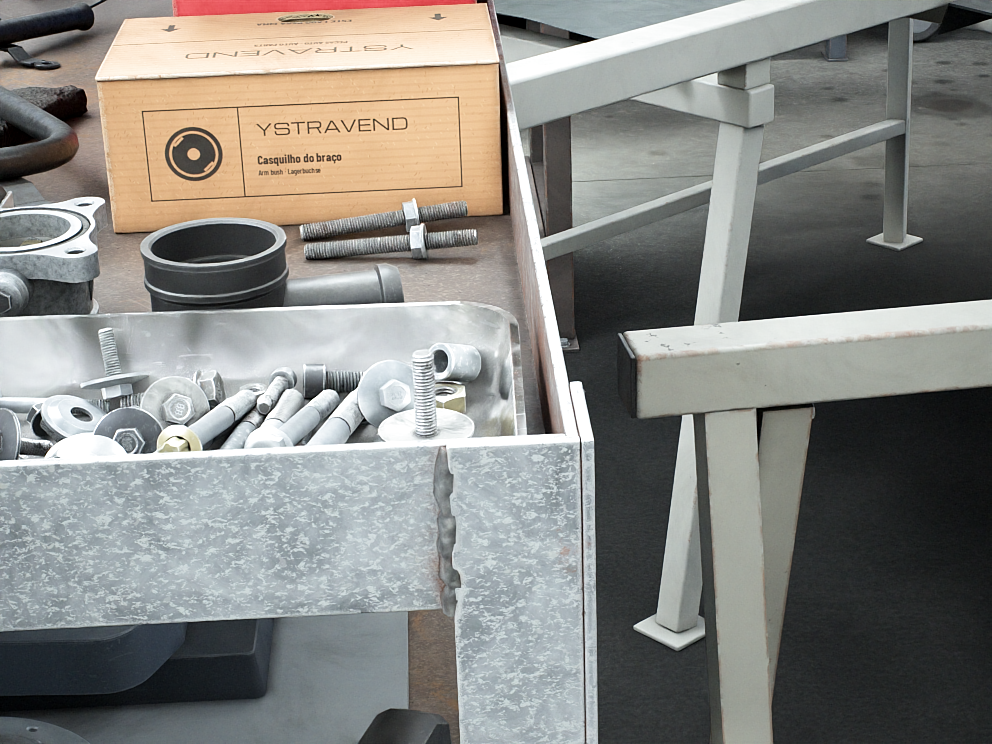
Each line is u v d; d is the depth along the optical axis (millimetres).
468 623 609
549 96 1842
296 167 918
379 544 601
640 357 1105
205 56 923
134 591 603
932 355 1131
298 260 885
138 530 595
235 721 1216
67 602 604
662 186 3742
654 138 4031
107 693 1191
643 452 2684
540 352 716
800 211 3584
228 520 595
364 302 779
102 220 803
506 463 587
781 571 1225
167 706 1234
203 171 916
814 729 2062
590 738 627
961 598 2299
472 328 736
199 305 750
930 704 2099
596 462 2660
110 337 725
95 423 704
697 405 1121
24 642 1177
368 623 1319
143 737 1203
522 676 617
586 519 596
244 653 1232
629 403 1120
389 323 738
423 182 924
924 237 3435
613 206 3643
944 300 3161
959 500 2525
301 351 740
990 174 3745
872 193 3664
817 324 1138
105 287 862
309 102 906
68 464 585
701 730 2067
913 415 2765
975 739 2037
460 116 912
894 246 3381
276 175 919
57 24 1263
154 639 1214
